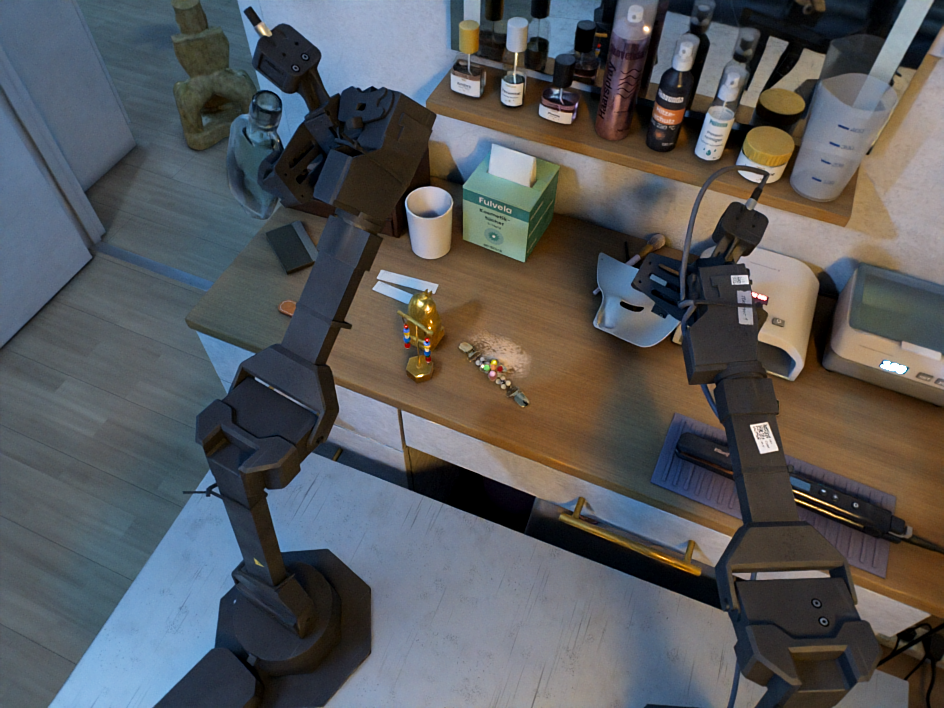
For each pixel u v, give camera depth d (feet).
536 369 3.484
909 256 3.467
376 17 3.665
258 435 2.103
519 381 3.442
